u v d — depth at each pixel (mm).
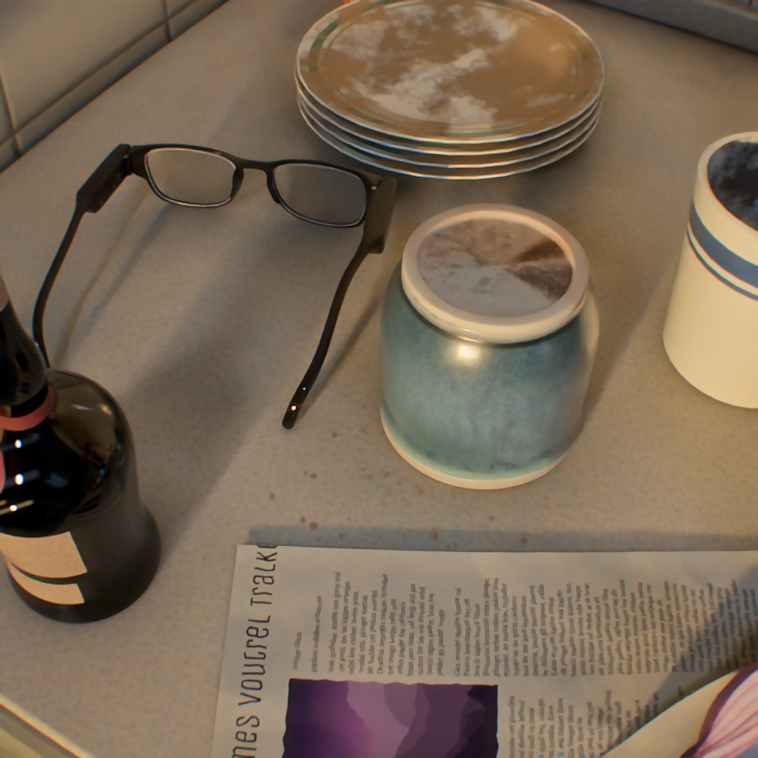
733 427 426
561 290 364
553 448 401
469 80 549
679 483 407
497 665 354
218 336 461
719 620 364
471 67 559
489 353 354
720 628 362
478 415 371
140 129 571
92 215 519
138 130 570
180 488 406
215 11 666
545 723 339
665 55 631
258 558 383
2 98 551
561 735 336
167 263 494
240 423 428
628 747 329
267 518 397
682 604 369
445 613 368
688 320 421
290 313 470
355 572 379
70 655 355
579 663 354
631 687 347
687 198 530
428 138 495
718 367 420
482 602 371
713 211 378
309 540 390
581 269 367
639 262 495
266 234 507
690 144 564
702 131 573
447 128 504
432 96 539
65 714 339
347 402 436
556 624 364
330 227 511
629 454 417
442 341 358
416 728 338
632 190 533
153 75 610
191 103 588
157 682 349
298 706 343
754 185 428
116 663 353
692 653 355
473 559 383
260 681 349
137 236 507
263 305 474
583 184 536
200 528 393
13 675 348
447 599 372
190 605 370
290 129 568
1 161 572
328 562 382
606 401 436
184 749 332
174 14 664
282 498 403
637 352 455
